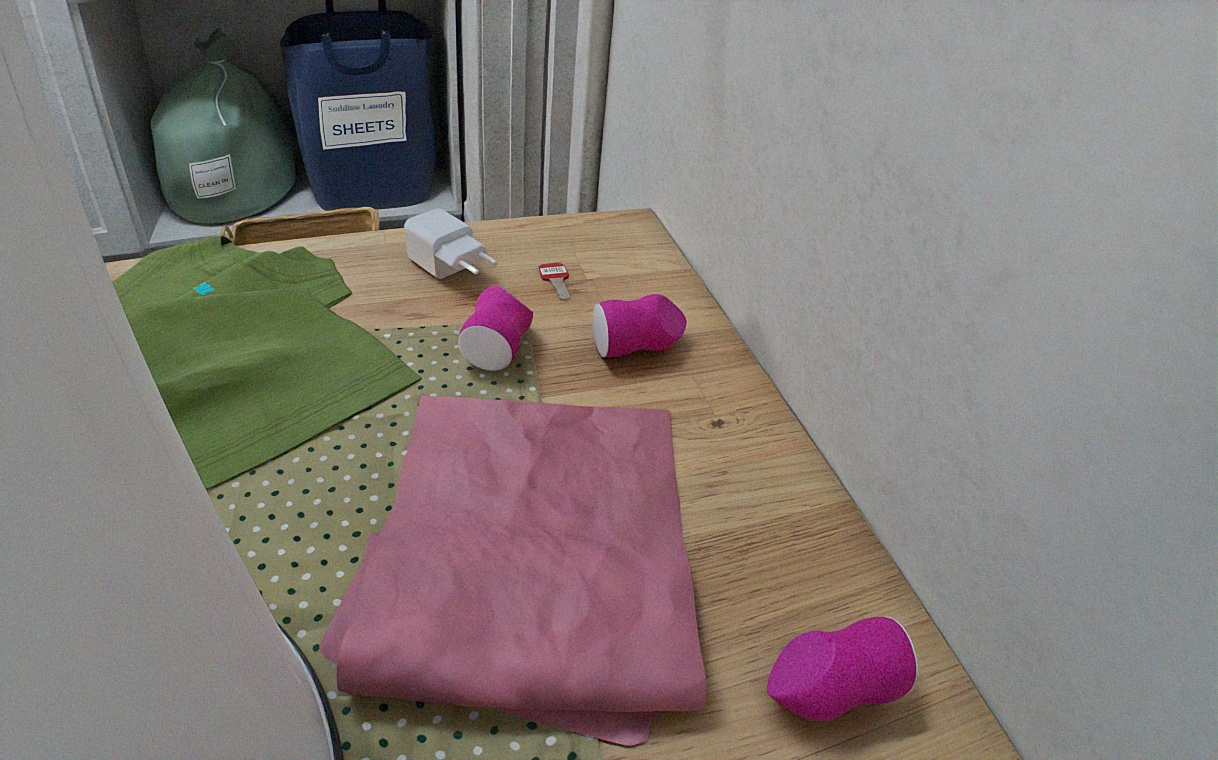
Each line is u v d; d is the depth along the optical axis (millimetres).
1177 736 213
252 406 402
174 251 518
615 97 710
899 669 284
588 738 283
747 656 321
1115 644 240
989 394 294
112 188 1733
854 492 404
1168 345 210
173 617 136
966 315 301
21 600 88
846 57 352
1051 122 242
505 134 1688
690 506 388
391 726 276
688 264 583
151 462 137
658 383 464
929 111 302
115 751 110
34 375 94
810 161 400
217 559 173
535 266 557
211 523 179
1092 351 241
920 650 329
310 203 2143
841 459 413
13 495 87
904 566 366
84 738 102
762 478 409
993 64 263
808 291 423
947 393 320
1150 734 224
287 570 326
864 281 369
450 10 1779
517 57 1556
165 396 377
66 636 98
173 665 133
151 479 135
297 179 2261
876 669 284
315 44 1751
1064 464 259
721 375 477
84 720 102
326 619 309
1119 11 205
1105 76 216
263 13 1999
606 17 681
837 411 411
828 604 346
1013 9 247
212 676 152
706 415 445
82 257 118
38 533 93
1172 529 215
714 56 492
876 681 283
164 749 127
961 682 317
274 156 2007
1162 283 210
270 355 423
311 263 524
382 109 1927
